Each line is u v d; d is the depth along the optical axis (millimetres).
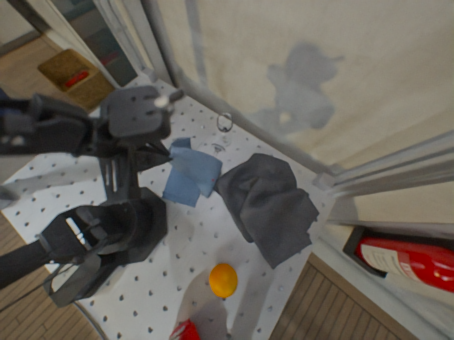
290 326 911
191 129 513
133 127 126
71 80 1587
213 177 389
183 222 412
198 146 491
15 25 1683
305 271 1006
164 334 333
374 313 928
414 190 354
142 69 561
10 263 210
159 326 338
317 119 384
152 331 337
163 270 374
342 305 944
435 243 419
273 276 368
